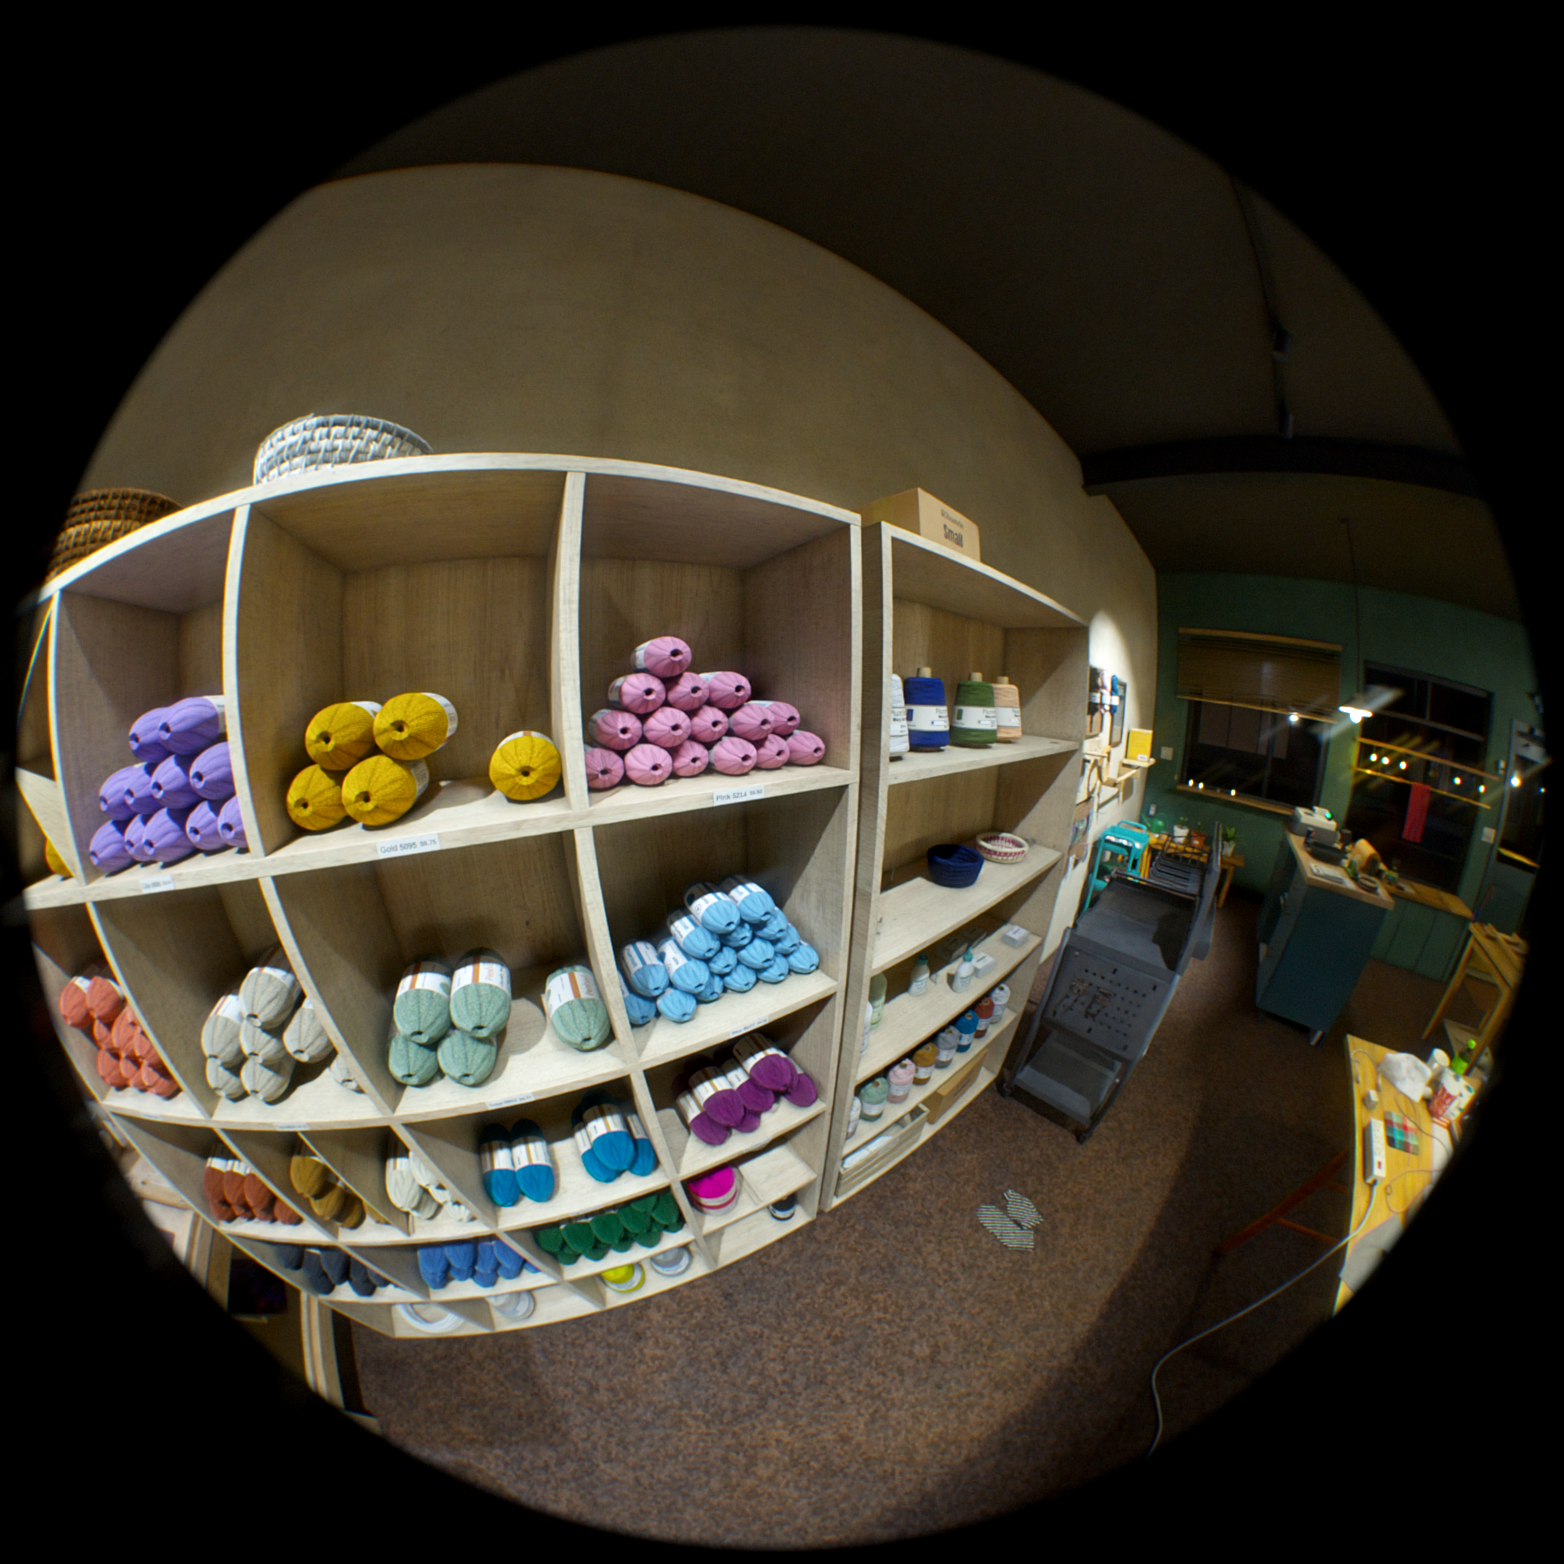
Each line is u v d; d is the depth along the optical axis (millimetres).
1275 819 2172
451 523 345
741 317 574
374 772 288
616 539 511
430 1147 327
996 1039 1410
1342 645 1390
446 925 549
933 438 935
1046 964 2228
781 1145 902
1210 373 558
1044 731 1186
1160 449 1164
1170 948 990
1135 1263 481
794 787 518
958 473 1014
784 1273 751
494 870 587
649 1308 592
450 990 417
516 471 280
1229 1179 568
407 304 233
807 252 575
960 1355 401
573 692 359
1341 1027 801
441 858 534
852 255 611
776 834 746
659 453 594
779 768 579
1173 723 3000
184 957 170
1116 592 2010
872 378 784
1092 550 1702
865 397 787
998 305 709
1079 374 921
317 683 324
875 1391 336
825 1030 693
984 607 956
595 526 453
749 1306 635
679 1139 632
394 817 312
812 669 601
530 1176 452
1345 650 1373
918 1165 1125
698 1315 592
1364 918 731
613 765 444
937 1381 334
